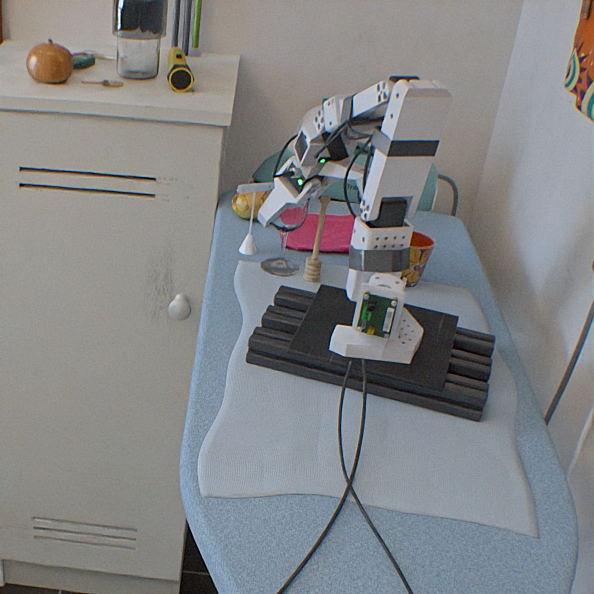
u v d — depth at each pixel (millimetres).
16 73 1287
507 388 926
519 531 749
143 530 1677
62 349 1450
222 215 1241
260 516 751
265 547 722
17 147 1247
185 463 806
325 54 1411
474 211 1528
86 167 1254
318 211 1271
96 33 1435
